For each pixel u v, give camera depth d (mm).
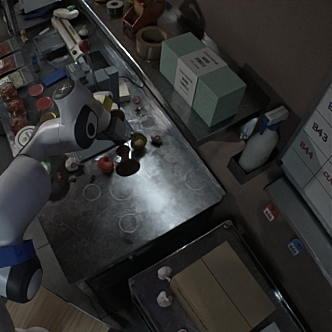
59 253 1170
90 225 1236
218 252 1050
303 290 1089
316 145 742
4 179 560
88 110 796
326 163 735
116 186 1325
